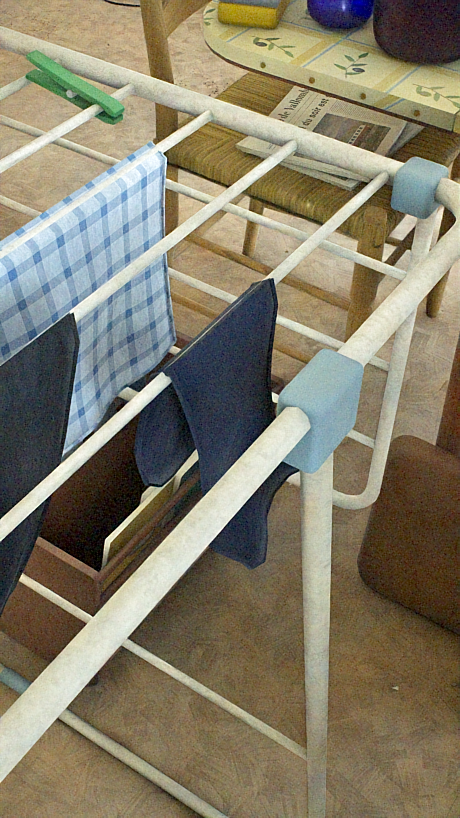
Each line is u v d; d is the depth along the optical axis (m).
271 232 2.150
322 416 0.399
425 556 1.377
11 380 0.421
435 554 1.366
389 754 1.289
